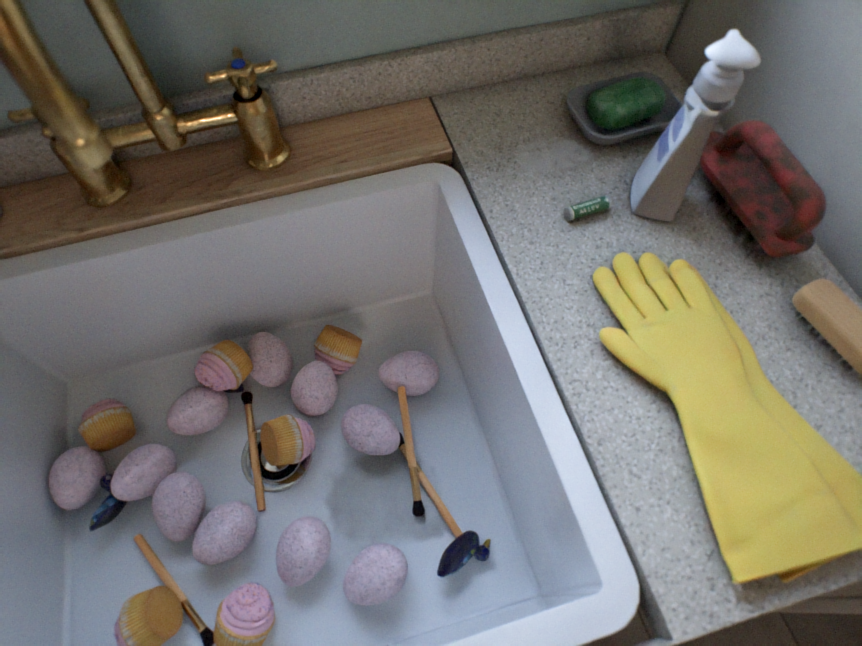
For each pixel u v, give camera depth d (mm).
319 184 603
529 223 564
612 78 635
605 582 412
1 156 565
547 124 633
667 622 390
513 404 533
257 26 542
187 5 506
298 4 534
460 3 581
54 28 491
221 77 515
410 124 635
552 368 489
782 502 413
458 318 678
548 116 639
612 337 482
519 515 619
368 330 777
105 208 580
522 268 537
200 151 619
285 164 607
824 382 477
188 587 620
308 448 659
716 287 524
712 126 461
